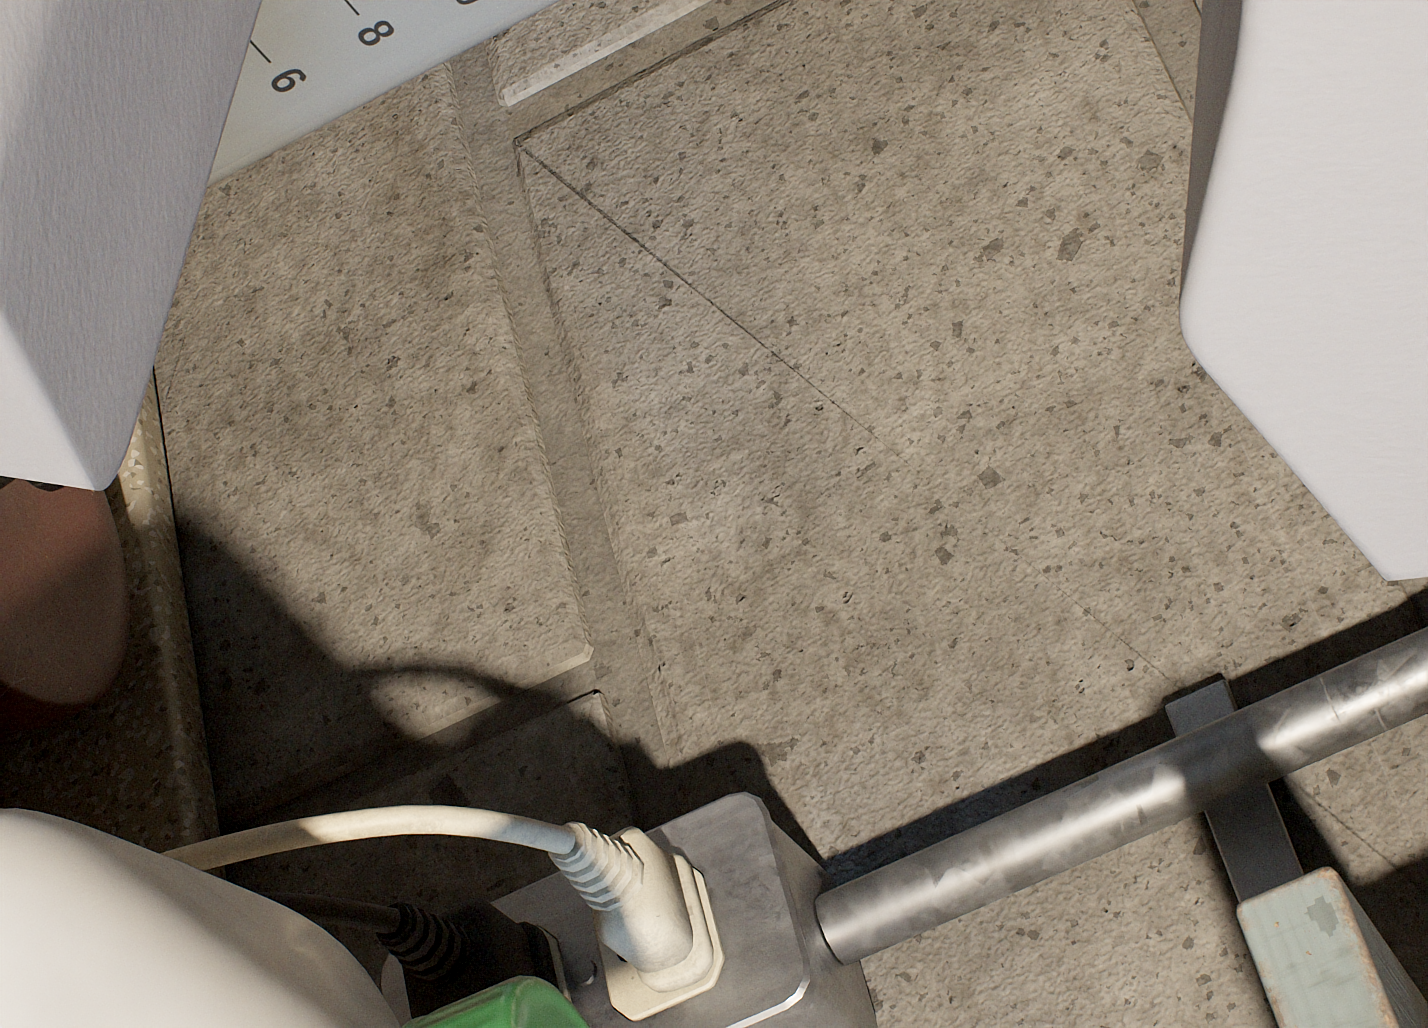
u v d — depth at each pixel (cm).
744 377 80.6
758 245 82.6
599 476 81.2
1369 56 6.9
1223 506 72.0
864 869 71.5
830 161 83.0
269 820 80.9
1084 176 78.8
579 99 89.1
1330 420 9.1
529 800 76.7
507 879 75.9
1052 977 68.0
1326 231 7.8
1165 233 76.7
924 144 81.7
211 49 12.2
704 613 77.3
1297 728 64.8
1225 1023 65.6
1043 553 73.6
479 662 79.7
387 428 85.3
